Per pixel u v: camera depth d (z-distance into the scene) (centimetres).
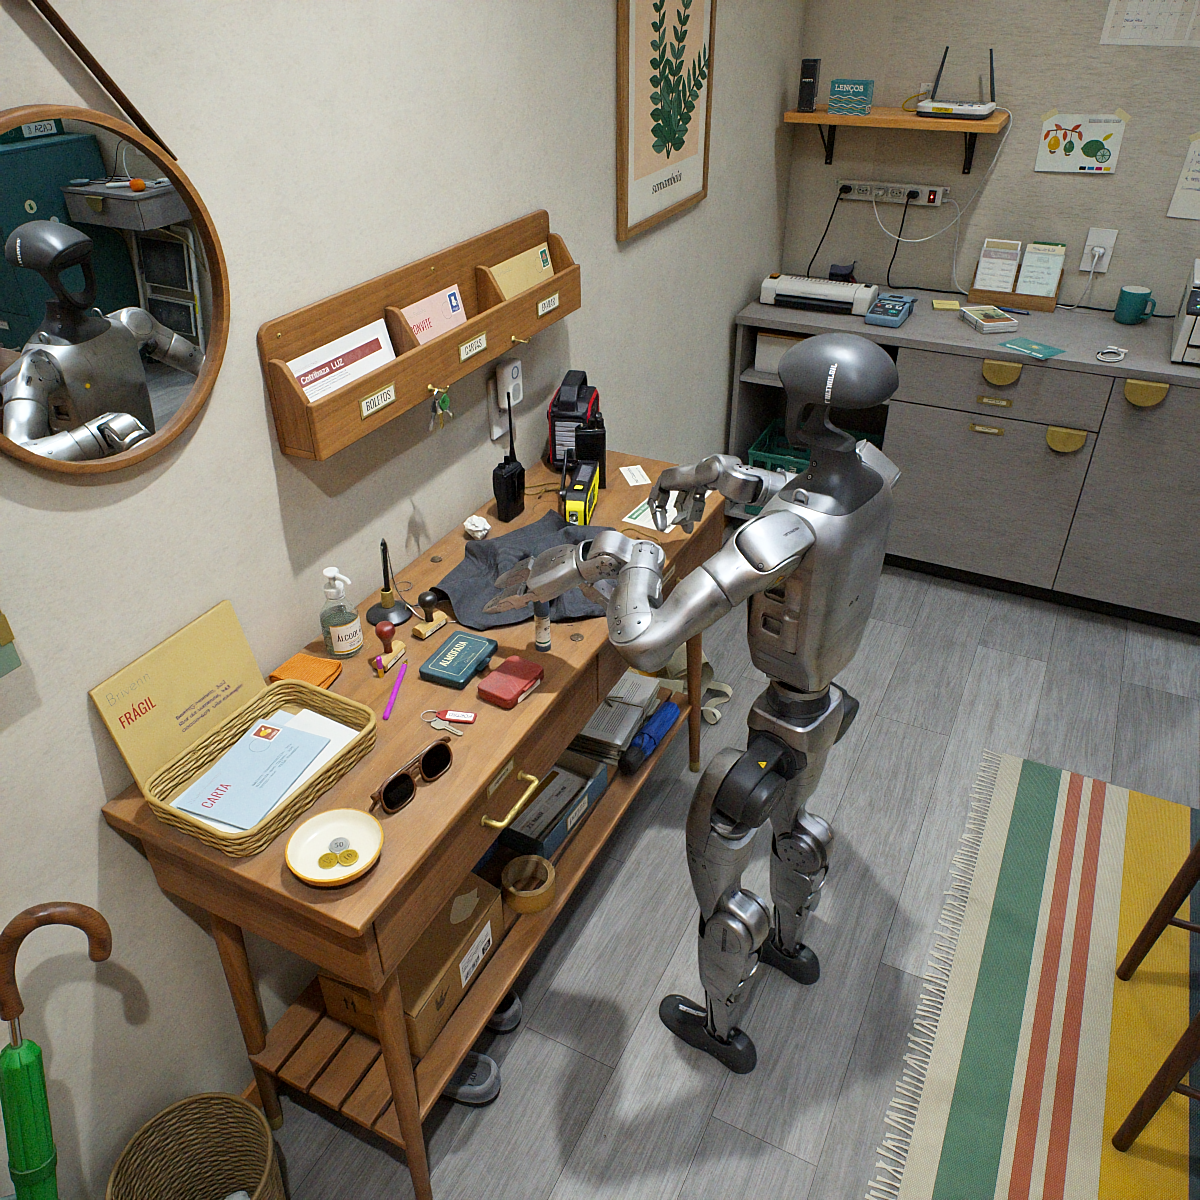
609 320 224.2
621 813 202.1
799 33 291.5
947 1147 166.6
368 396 141.6
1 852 114.7
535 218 182.9
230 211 121.5
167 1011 147.2
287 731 134.9
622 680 228.5
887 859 219.4
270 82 122.2
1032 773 240.9
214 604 135.3
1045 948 199.1
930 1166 164.1
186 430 123.7
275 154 125.7
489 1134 169.7
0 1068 108.5
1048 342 272.2
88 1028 133.8
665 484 164.1
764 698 147.7
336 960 122.0
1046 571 292.4
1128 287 284.6
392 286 150.8
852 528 122.5
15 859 116.6
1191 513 265.7
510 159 173.0
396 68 141.7
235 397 129.5
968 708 262.2
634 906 209.5
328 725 136.9
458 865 133.0
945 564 306.2
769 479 152.9
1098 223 284.7
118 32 103.1
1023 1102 172.9
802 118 286.0
